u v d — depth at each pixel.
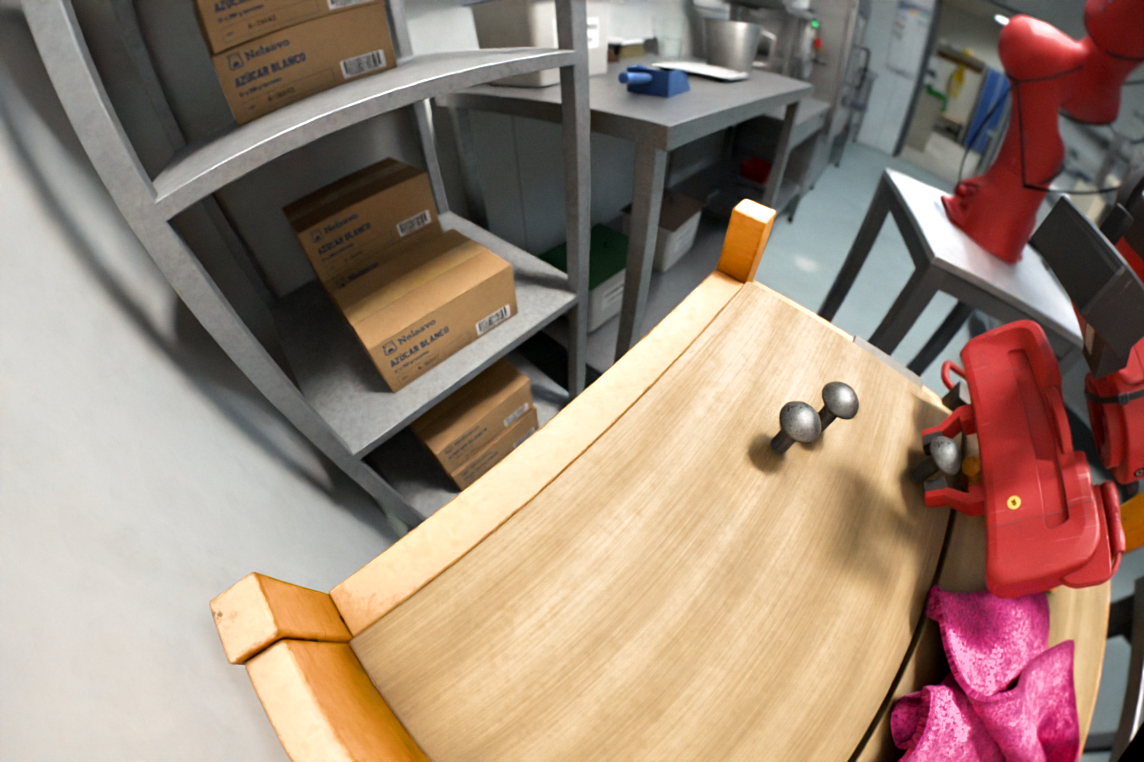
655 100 0.543
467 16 0.734
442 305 0.550
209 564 0.196
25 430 0.092
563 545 0.209
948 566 0.137
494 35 0.633
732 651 0.150
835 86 1.263
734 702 0.130
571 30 0.370
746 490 0.214
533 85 0.664
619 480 0.233
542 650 0.168
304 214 0.599
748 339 0.300
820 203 2.010
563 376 1.291
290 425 0.694
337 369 0.632
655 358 0.322
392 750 0.121
